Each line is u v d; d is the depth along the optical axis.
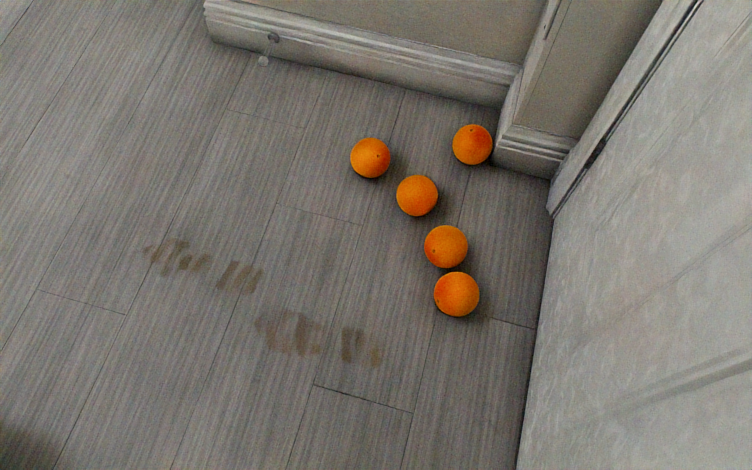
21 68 1.294
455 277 1.026
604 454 0.613
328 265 1.110
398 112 1.271
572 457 0.709
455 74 1.221
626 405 0.594
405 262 1.116
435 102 1.282
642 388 0.559
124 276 1.091
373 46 1.214
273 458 0.961
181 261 1.106
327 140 1.233
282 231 1.138
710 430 0.429
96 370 1.015
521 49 1.130
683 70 0.661
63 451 0.958
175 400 0.997
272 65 1.315
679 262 0.566
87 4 1.380
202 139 1.226
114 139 1.220
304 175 1.194
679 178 0.603
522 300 1.089
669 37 0.721
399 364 1.032
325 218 1.153
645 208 0.679
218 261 1.108
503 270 1.114
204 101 1.268
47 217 1.139
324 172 1.199
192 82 1.289
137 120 1.242
